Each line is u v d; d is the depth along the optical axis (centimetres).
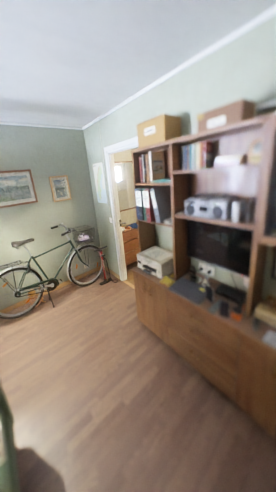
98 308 271.9
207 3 98.1
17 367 196.6
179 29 114.4
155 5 96.1
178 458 123.9
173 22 108.5
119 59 138.3
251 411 132.5
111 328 234.2
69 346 215.0
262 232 110.0
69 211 323.7
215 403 150.4
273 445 125.3
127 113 221.4
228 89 132.8
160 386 166.1
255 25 112.7
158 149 183.8
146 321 219.6
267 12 106.8
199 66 144.6
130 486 114.7
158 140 159.6
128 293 298.8
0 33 103.7
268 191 103.2
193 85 151.8
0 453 99.4
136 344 208.9
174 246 172.6
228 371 140.4
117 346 208.9
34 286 276.5
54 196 302.0
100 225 353.0
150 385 167.6
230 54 126.9
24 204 277.2
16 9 90.5
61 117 253.6
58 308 280.6
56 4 90.0
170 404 152.7
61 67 140.8
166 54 138.1
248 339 121.2
